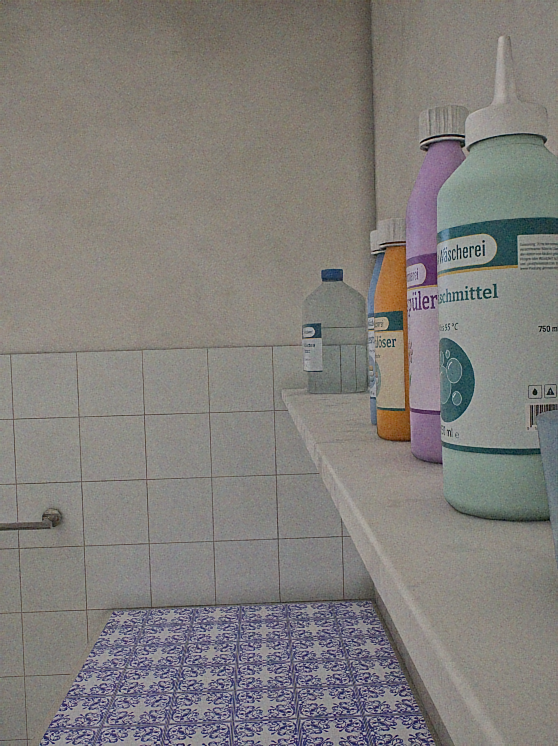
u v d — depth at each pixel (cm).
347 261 165.7
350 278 165.8
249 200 164.6
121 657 139.2
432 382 52.9
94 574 165.8
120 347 165.0
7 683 166.1
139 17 162.6
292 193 164.8
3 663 165.9
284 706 118.1
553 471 34.9
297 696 121.3
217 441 165.5
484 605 24.2
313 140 164.5
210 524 166.1
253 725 112.4
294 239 165.2
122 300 164.6
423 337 53.4
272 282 165.4
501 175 34.7
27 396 164.0
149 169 163.8
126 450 165.0
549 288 34.6
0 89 162.3
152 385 164.7
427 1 111.6
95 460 164.9
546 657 20.1
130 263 164.4
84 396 164.3
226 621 156.1
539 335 34.6
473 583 26.5
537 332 34.6
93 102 163.0
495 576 27.2
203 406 165.1
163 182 164.0
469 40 90.9
